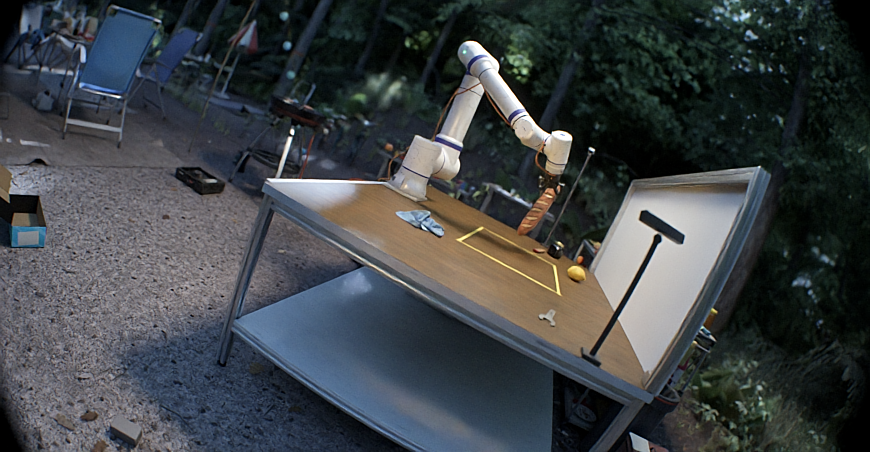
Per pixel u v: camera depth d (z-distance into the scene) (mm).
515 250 2155
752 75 4462
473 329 2285
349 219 1299
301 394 1491
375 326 1816
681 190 1652
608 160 10373
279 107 3055
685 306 1111
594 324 1454
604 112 8178
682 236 1007
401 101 9540
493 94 2011
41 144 1942
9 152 1568
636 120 9154
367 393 1333
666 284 1360
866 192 2517
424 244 1434
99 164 2272
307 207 1210
